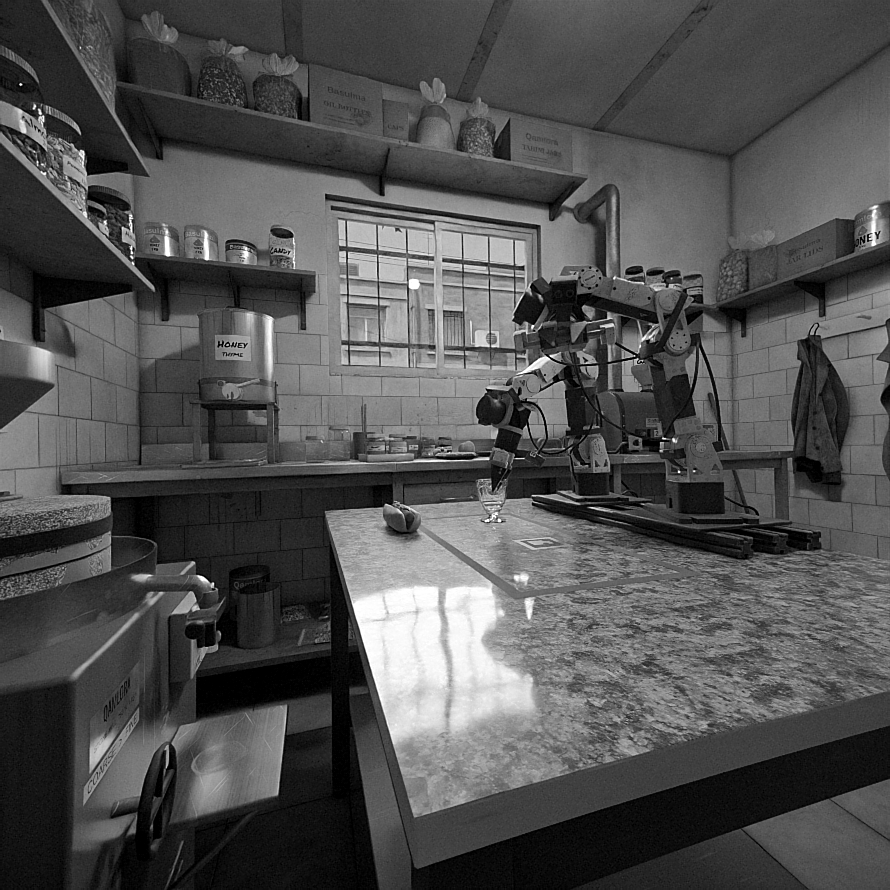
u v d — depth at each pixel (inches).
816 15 79.27
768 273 98.73
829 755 12.40
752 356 110.40
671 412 32.22
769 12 78.21
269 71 83.35
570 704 11.89
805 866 39.49
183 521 78.28
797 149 100.66
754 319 109.85
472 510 46.89
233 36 79.81
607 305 32.89
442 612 18.46
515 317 32.04
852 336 90.81
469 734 10.74
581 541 31.24
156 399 77.29
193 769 23.56
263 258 82.57
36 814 15.42
